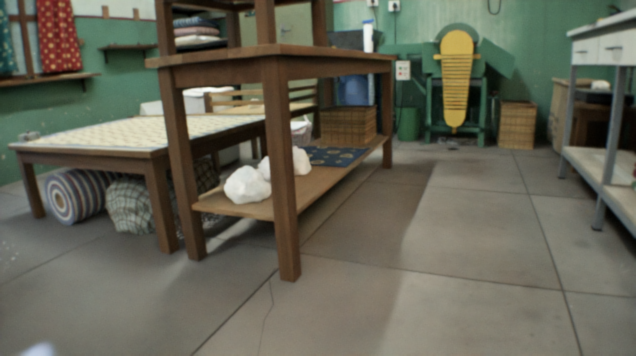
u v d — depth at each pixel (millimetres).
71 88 2929
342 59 1395
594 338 788
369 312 986
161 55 1083
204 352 856
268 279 1181
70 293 1099
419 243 1361
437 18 3148
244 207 1200
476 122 3200
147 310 1021
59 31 2626
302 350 857
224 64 1023
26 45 2473
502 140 2798
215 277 1195
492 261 1196
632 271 1036
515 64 3005
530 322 883
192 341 894
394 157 2660
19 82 2362
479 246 1305
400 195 1878
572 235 1323
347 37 3129
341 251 1335
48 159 1540
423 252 1292
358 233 1474
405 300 1028
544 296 981
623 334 780
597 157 1678
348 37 3126
